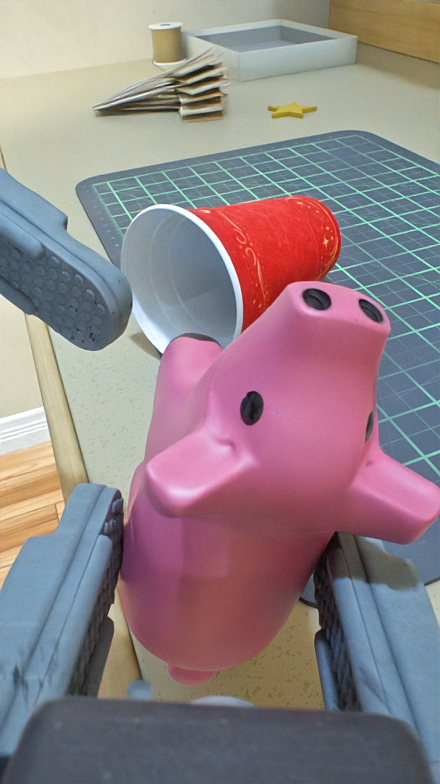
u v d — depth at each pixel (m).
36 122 0.662
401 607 0.099
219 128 0.600
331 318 0.084
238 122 0.614
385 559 0.111
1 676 0.080
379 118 0.597
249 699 0.164
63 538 0.111
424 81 0.710
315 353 0.087
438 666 0.087
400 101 0.644
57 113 0.688
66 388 0.280
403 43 0.834
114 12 0.870
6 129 0.646
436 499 0.095
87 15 0.860
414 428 0.240
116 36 0.891
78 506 0.123
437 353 0.279
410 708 0.080
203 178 0.480
